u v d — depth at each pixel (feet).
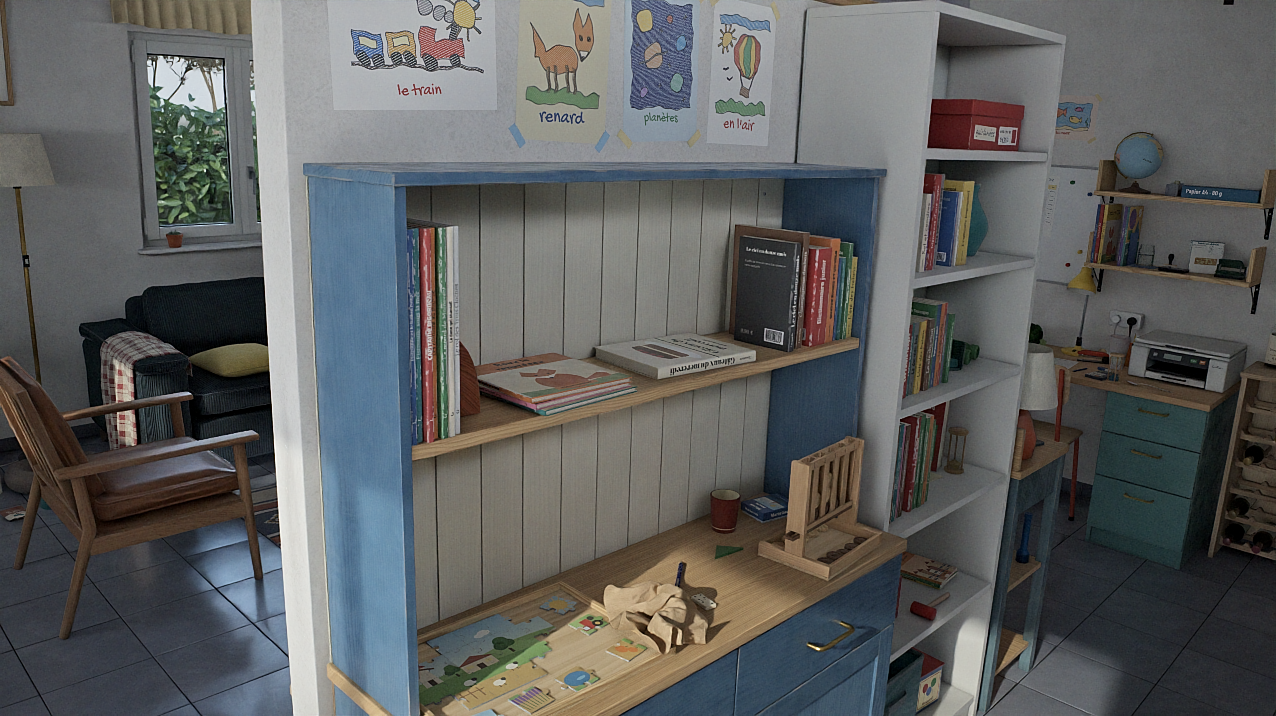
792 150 7.112
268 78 4.352
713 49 6.267
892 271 6.671
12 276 15.060
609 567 6.182
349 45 4.441
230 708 8.958
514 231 5.286
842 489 6.576
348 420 4.405
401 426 4.074
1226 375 12.487
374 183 3.887
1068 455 15.372
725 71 6.395
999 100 8.189
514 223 5.276
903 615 8.236
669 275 6.286
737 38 6.419
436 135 4.883
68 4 14.888
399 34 4.616
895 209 6.584
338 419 4.478
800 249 6.093
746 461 7.331
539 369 5.163
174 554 12.079
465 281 5.111
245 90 17.364
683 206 6.256
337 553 4.702
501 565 5.691
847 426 6.914
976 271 7.370
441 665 4.938
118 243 16.146
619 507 6.364
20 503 13.412
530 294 5.456
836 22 6.699
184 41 16.483
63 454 9.930
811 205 6.864
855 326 6.744
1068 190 14.737
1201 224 13.483
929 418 7.630
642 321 6.181
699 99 6.267
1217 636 10.919
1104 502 13.199
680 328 6.468
